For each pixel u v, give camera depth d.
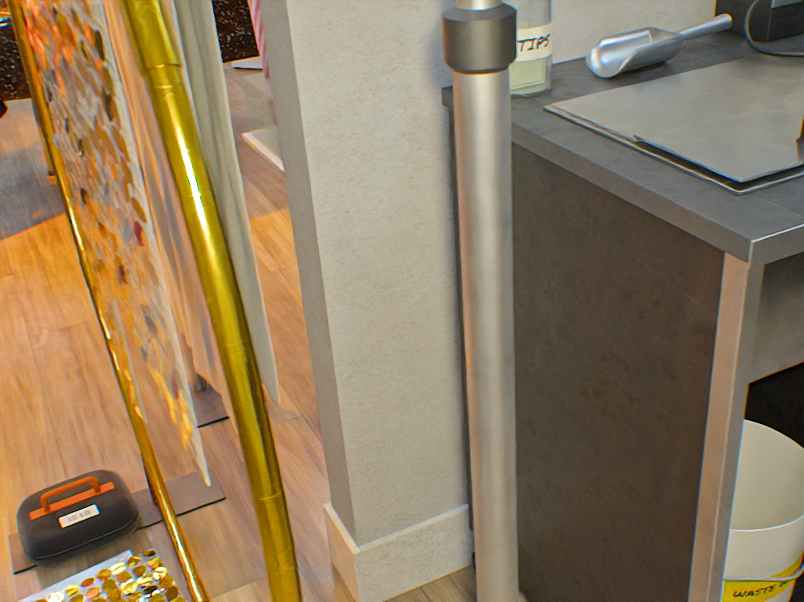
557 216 1.134
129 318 1.279
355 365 1.464
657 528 1.123
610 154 1.034
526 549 1.497
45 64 1.358
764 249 0.840
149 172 1.896
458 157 0.639
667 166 0.992
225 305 0.623
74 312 2.757
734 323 0.895
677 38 1.280
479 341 0.699
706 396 0.967
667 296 0.980
